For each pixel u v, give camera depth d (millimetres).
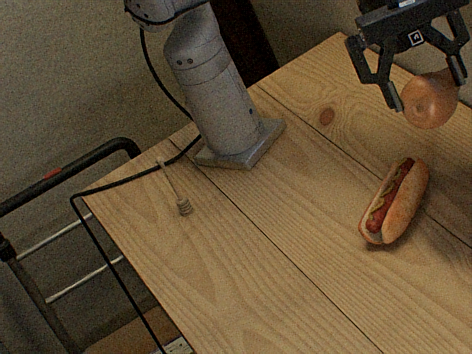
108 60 2584
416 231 1587
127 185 1976
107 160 2678
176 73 1818
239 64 2714
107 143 2490
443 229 1568
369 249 1596
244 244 1716
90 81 2586
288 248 1668
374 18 1305
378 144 1783
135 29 2581
